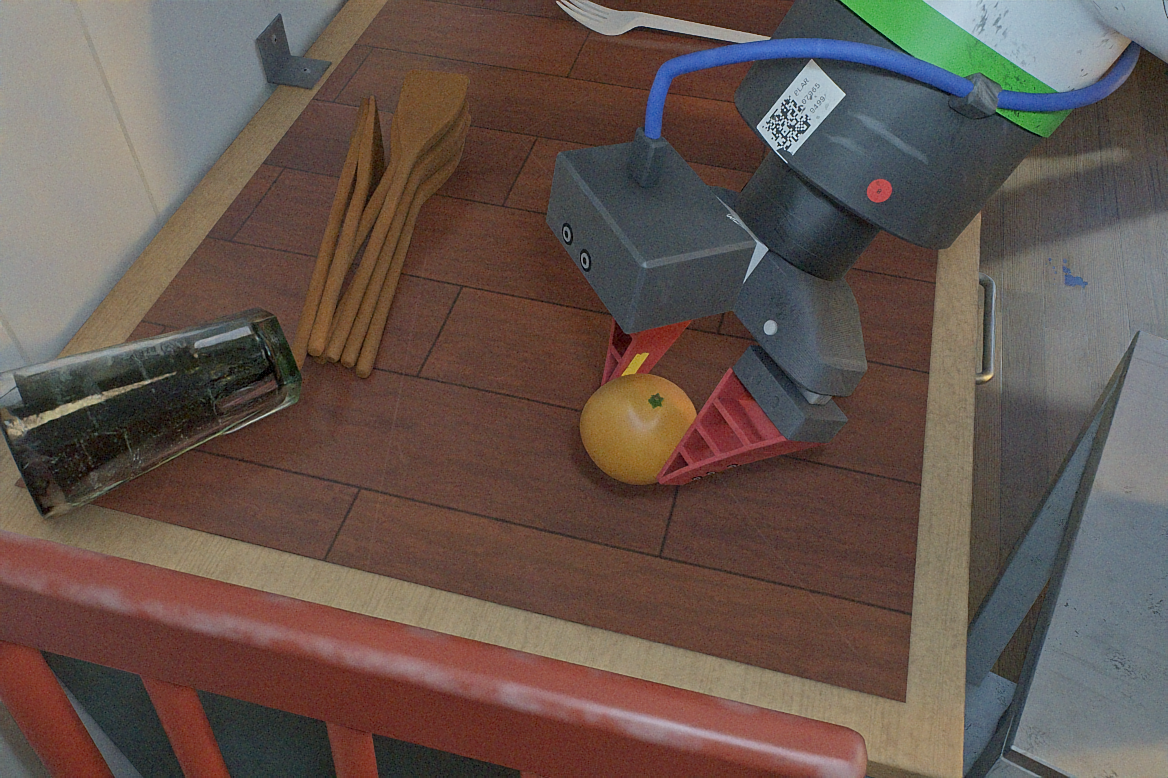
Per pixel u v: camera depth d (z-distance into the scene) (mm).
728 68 875
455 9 935
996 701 1112
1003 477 1490
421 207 754
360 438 615
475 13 931
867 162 347
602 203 354
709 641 530
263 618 382
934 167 347
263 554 564
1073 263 1787
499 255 721
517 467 602
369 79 861
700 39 904
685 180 372
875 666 522
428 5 939
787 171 385
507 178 777
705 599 546
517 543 568
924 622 540
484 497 588
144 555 564
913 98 336
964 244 733
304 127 817
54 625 416
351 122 822
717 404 420
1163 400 729
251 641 381
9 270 620
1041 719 577
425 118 740
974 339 673
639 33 910
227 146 823
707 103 841
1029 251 1807
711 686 516
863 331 674
